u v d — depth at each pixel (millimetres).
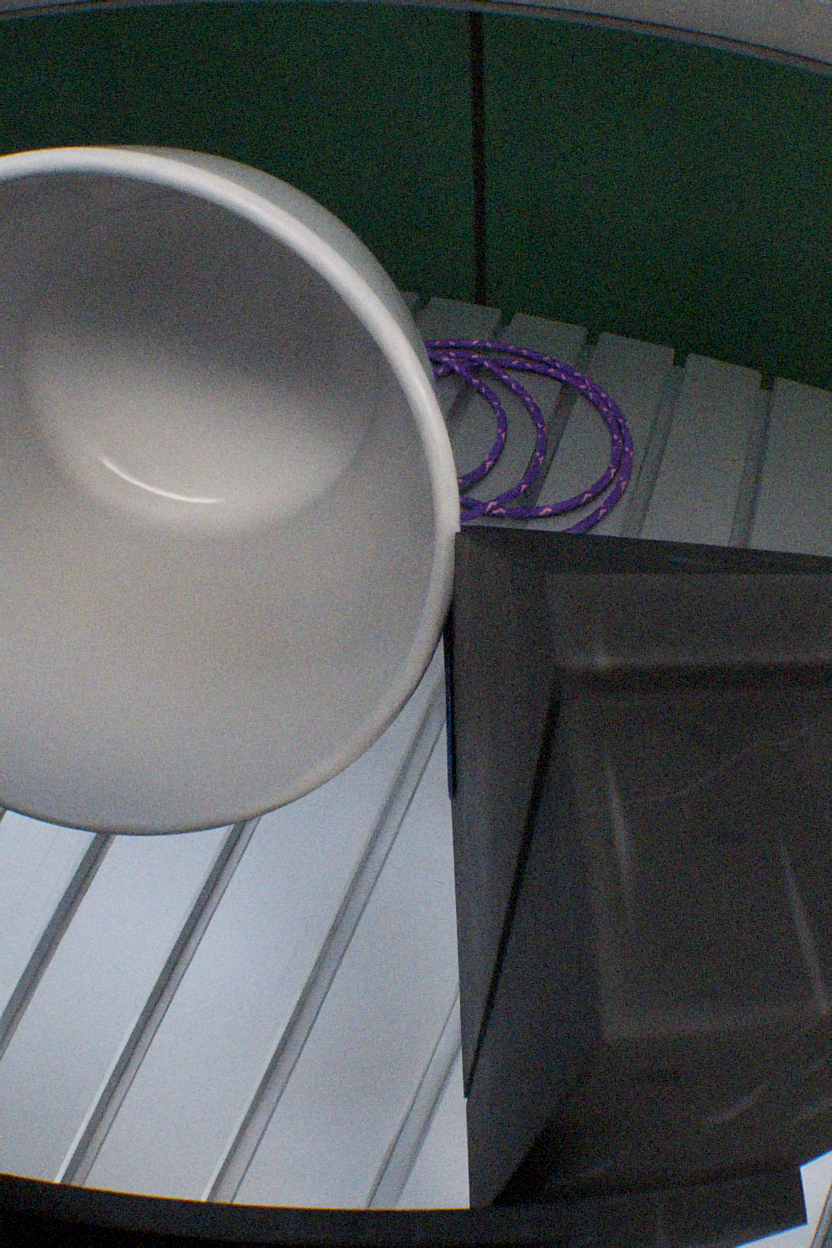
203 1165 278
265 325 164
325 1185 274
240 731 130
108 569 162
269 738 126
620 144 483
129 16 519
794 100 412
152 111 585
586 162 503
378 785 363
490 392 482
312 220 88
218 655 149
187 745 131
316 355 167
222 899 338
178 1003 314
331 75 515
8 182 81
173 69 548
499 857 54
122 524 173
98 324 162
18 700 130
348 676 124
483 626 65
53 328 160
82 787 121
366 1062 300
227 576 166
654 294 561
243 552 171
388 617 122
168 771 126
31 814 115
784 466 449
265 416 173
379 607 128
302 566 159
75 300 159
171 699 140
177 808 119
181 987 318
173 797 121
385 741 374
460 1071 296
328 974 331
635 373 494
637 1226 55
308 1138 284
